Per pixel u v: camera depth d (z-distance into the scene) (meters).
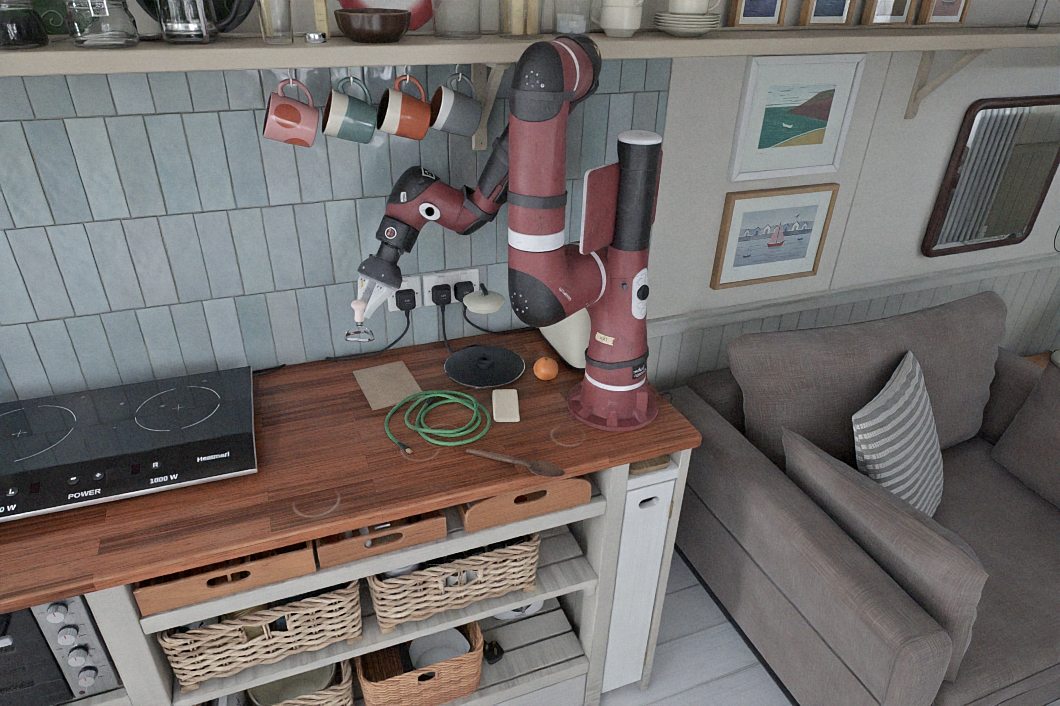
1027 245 2.528
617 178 1.293
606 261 1.390
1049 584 1.714
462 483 1.330
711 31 1.471
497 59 1.310
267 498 1.282
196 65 1.140
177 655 1.306
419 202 1.429
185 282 1.510
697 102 1.756
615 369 1.455
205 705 1.496
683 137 1.790
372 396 1.578
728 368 2.086
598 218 1.292
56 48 1.094
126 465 1.270
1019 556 1.803
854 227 2.159
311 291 1.623
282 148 1.449
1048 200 2.447
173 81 1.322
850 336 1.910
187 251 1.480
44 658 1.179
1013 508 1.961
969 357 2.064
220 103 1.369
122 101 1.308
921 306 2.464
